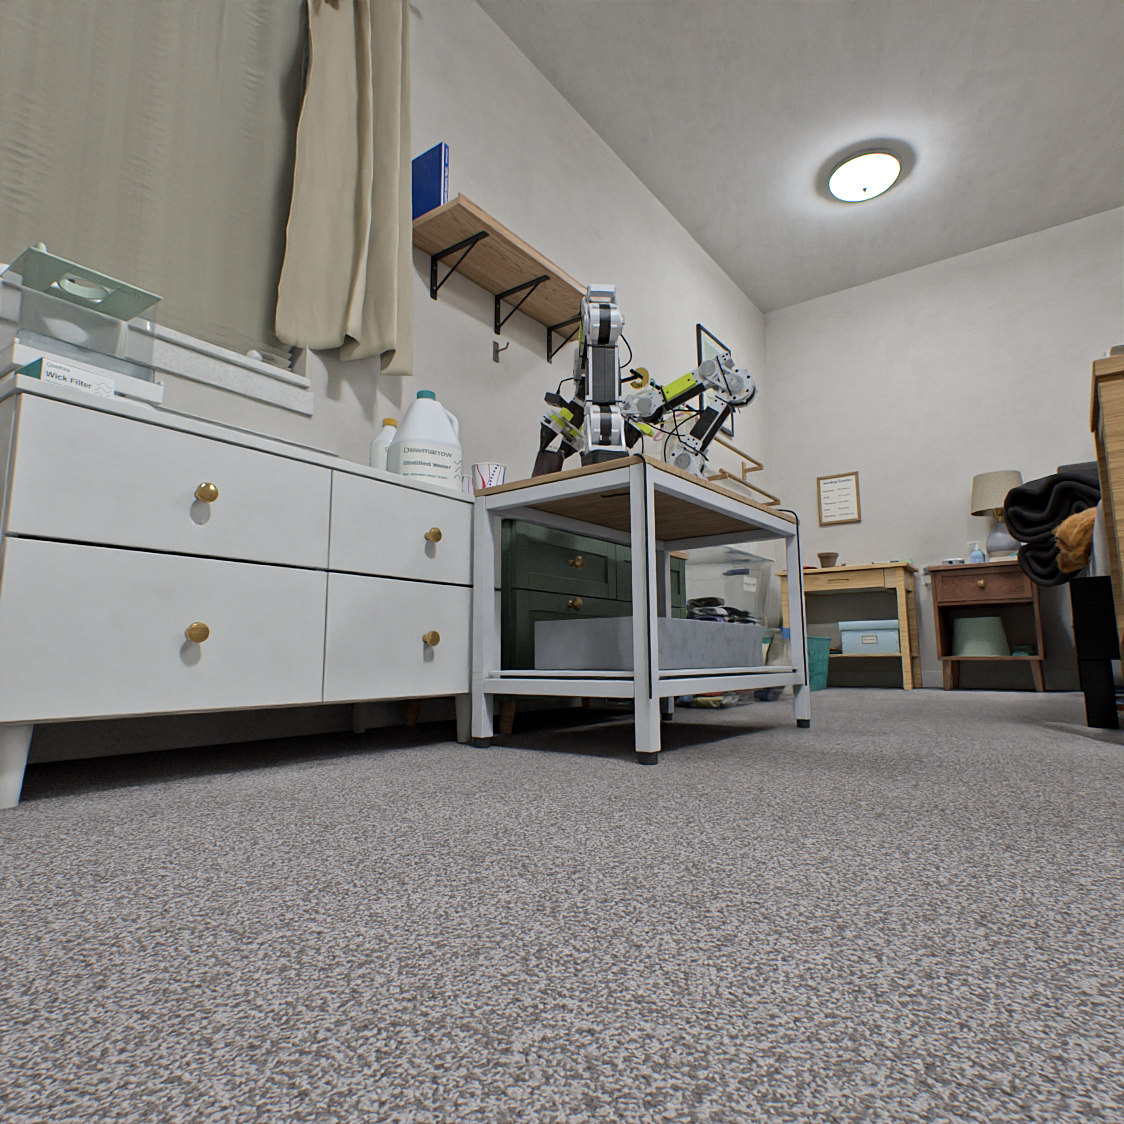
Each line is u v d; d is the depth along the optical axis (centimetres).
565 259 274.1
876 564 370.9
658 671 121.6
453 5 232.3
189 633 95.4
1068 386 360.7
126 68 149.2
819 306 442.7
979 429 382.4
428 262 211.9
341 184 179.7
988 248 389.7
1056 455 360.4
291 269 169.5
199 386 151.2
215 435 103.3
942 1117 26.3
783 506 442.1
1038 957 40.1
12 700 81.0
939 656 346.6
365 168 173.6
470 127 233.9
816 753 125.4
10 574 82.0
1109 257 356.5
